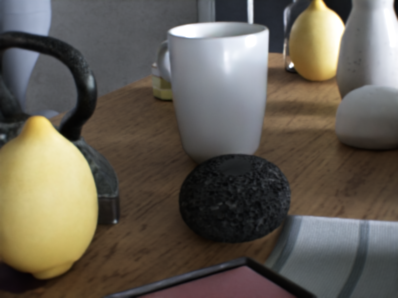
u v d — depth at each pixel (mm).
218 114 595
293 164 620
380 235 487
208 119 598
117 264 463
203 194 473
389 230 494
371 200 544
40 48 528
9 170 423
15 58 1119
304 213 526
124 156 652
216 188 475
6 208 421
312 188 570
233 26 642
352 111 642
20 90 1132
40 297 428
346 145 662
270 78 904
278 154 645
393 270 443
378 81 721
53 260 432
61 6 2735
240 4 2497
